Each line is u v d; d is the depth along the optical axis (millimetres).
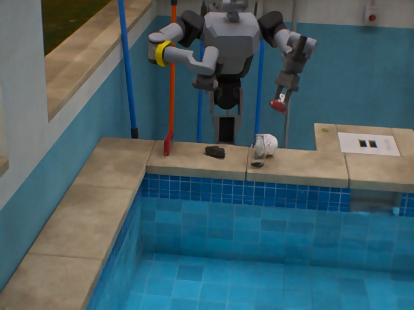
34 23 2346
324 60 4794
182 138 5138
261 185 3121
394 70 4767
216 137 3654
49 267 2327
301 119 4978
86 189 2871
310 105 4930
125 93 3928
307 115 4961
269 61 4840
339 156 3262
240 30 3350
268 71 4869
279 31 3357
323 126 3618
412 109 4859
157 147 3301
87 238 2509
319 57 4790
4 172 2160
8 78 2146
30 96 2356
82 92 3014
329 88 4867
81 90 2996
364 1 4612
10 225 2251
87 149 3167
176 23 3322
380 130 3588
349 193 3088
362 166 3163
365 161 3216
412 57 4719
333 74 4825
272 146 3193
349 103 4893
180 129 5112
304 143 5046
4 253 2214
